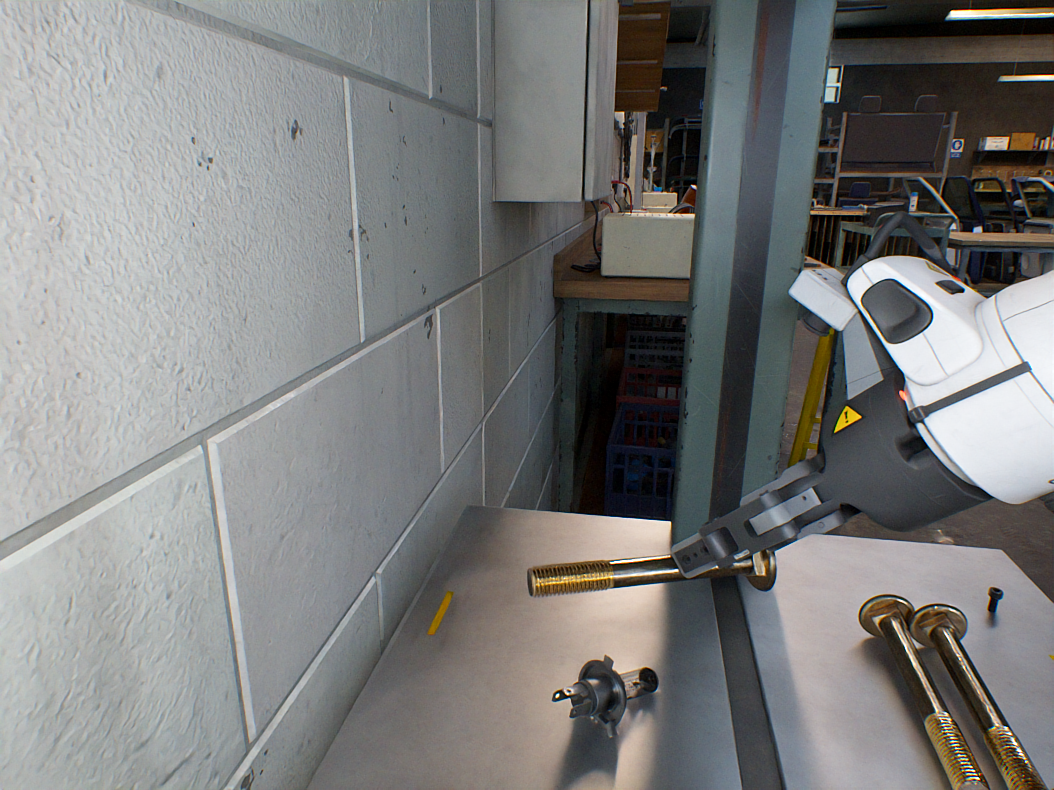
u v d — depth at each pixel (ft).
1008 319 0.937
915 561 2.148
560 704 1.546
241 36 1.179
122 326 0.935
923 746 1.439
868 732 1.474
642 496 6.315
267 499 1.331
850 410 1.147
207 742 1.181
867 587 2.006
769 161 1.808
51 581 0.841
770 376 1.977
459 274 2.638
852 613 1.884
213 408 1.147
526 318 4.247
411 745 1.430
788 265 1.880
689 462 2.094
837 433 1.147
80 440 0.875
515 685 1.603
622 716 1.513
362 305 1.739
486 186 2.996
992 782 1.353
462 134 2.567
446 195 2.408
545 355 5.208
